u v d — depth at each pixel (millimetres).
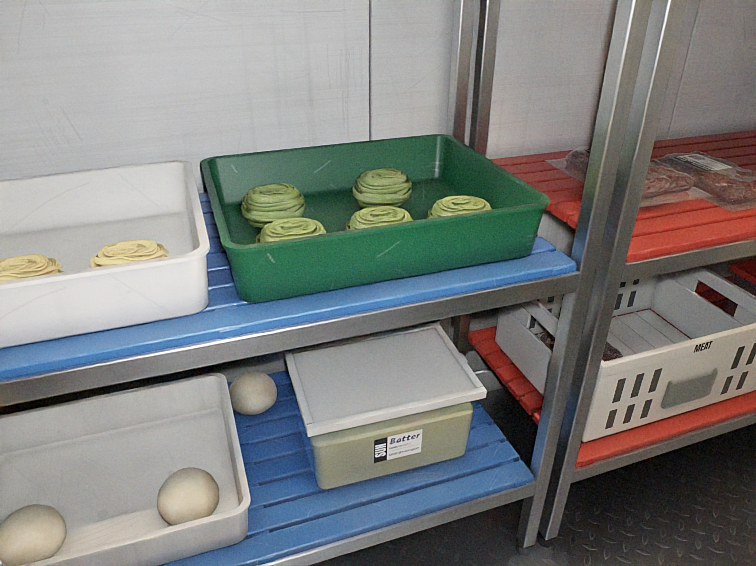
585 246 707
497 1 908
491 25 923
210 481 842
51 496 866
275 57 871
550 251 756
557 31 1005
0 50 751
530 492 921
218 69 853
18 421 919
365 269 655
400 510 857
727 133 1225
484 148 1027
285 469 923
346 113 950
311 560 818
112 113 833
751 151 1119
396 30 912
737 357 994
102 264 612
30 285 534
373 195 817
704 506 1097
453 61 946
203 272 597
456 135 997
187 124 875
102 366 565
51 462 923
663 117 1173
